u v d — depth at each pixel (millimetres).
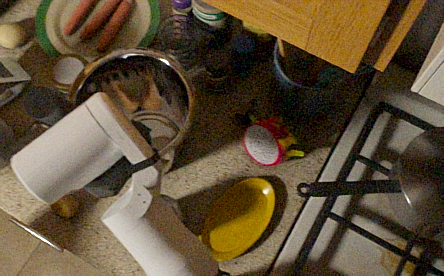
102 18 1067
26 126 1003
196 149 983
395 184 830
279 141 898
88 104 517
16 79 987
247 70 1007
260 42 983
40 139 515
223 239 912
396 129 1007
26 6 1108
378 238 886
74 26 1064
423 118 966
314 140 988
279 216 933
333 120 1003
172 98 917
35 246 1822
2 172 968
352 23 454
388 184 826
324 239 928
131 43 1054
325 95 890
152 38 1051
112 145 517
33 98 512
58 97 522
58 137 507
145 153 518
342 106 1014
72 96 808
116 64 851
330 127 997
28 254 1812
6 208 942
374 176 971
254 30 952
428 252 918
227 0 529
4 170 970
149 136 723
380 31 457
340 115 1007
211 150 982
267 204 934
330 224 938
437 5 807
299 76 1031
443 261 912
